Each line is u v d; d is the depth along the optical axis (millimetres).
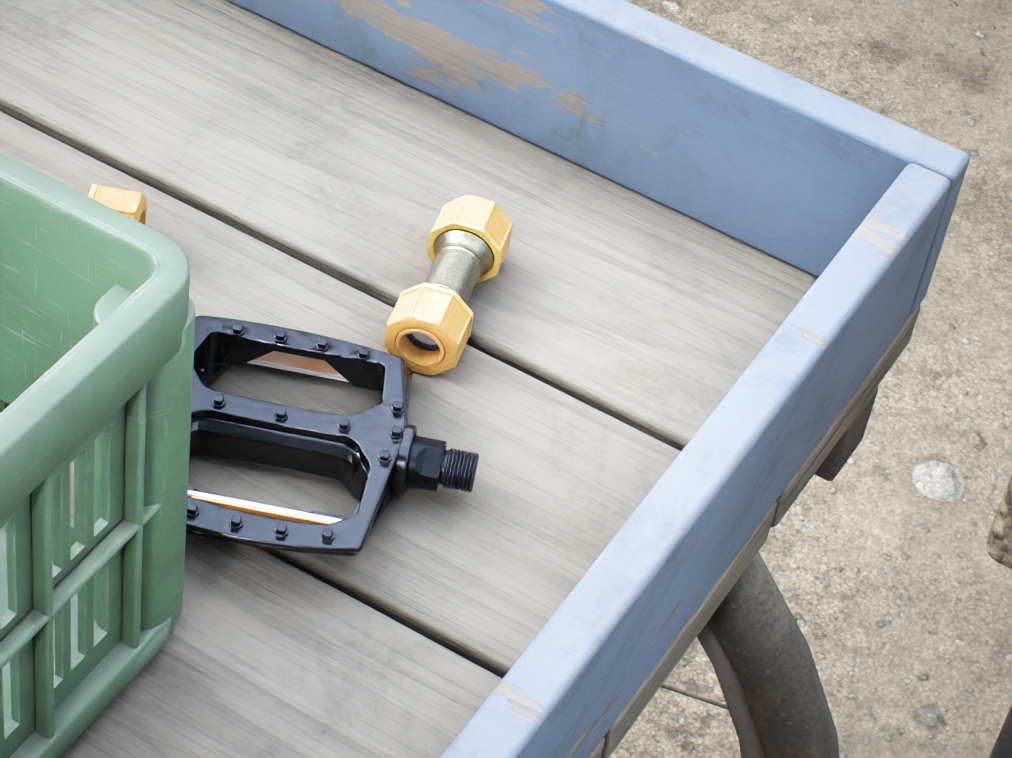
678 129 979
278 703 814
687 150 983
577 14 971
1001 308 2139
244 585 846
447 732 814
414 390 920
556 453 907
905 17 2414
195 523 833
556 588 862
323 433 869
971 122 2312
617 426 920
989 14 2435
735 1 2399
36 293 746
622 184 1011
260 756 798
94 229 714
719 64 955
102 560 740
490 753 718
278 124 1015
